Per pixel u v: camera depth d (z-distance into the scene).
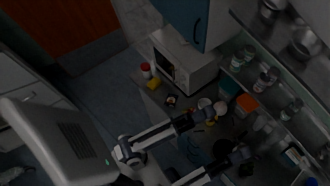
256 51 1.030
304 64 0.736
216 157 1.322
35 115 0.317
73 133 0.357
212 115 0.884
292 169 1.458
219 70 1.374
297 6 0.728
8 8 1.435
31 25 1.540
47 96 1.573
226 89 1.248
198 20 0.747
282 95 1.069
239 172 1.333
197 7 0.713
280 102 1.056
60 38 1.692
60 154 0.313
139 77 1.290
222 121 1.384
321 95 0.727
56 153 0.309
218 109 1.292
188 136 1.336
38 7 1.508
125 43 2.161
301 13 0.734
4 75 1.323
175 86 1.345
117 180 0.645
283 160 1.451
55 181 0.312
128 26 2.078
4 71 1.310
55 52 1.733
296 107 1.007
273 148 1.447
